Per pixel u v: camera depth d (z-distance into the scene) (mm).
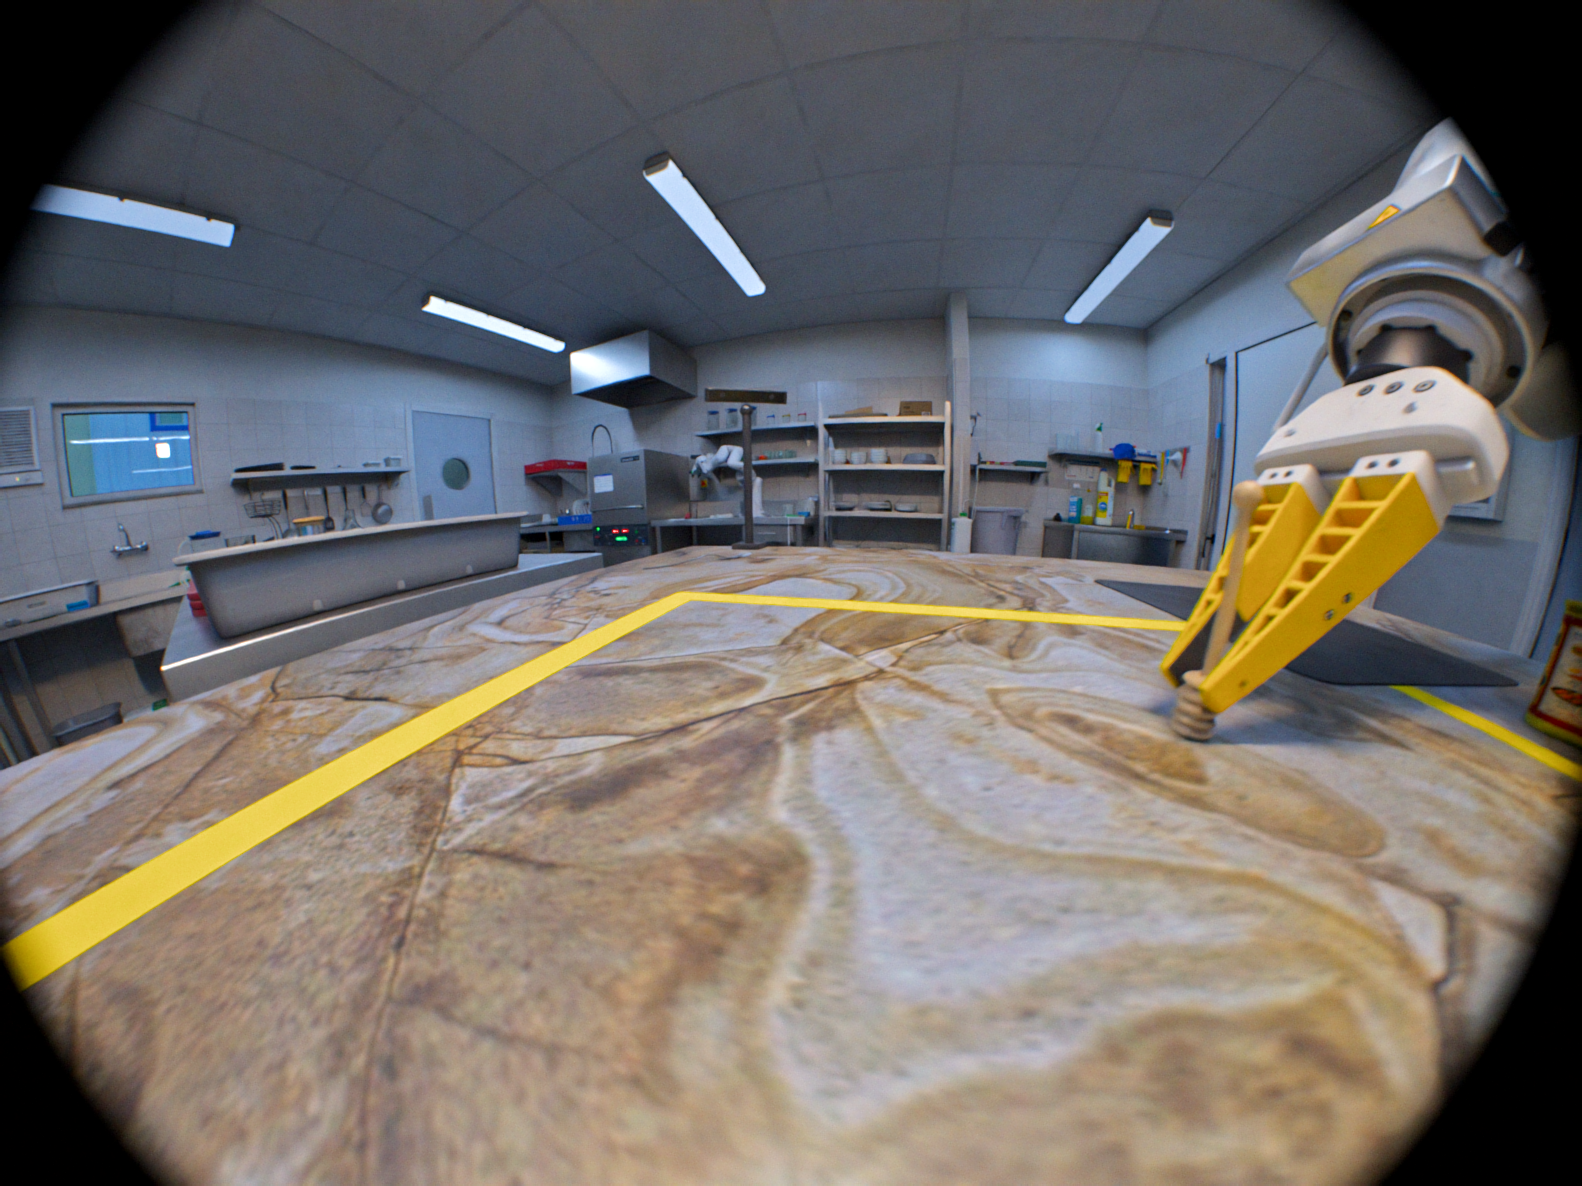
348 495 2182
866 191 1356
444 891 72
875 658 228
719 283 2253
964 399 2427
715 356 3324
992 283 2026
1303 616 82
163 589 1025
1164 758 111
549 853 91
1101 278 1591
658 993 58
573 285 2051
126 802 53
